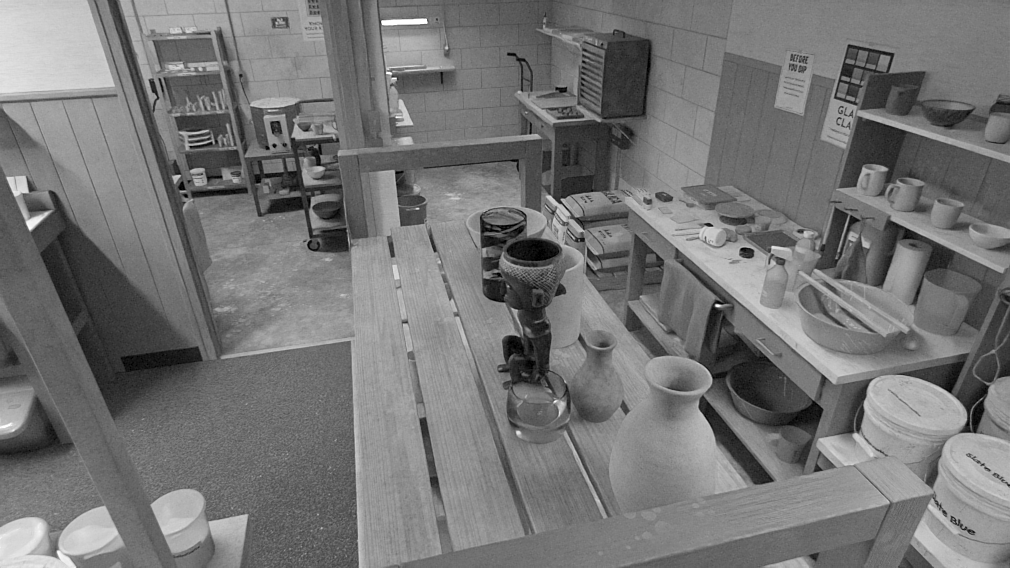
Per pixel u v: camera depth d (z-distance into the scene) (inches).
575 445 28.80
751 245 105.92
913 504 16.87
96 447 32.96
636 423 21.97
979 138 71.40
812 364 77.53
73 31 101.17
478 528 24.36
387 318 38.47
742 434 100.03
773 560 16.53
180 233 121.00
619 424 29.54
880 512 16.65
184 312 129.24
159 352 131.88
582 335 36.41
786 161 115.55
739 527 15.90
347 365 132.95
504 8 230.31
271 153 201.89
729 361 117.69
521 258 30.80
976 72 78.18
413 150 47.01
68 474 106.22
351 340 141.45
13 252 27.15
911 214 81.33
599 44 161.69
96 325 126.04
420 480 26.62
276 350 138.34
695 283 100.15
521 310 30.43
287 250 185.16
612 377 28.61
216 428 115.93
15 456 110.29
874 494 16.78
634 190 183.20
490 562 15.11
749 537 15.71
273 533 94.66
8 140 106.25
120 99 106.58
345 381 127.99
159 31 207.58
